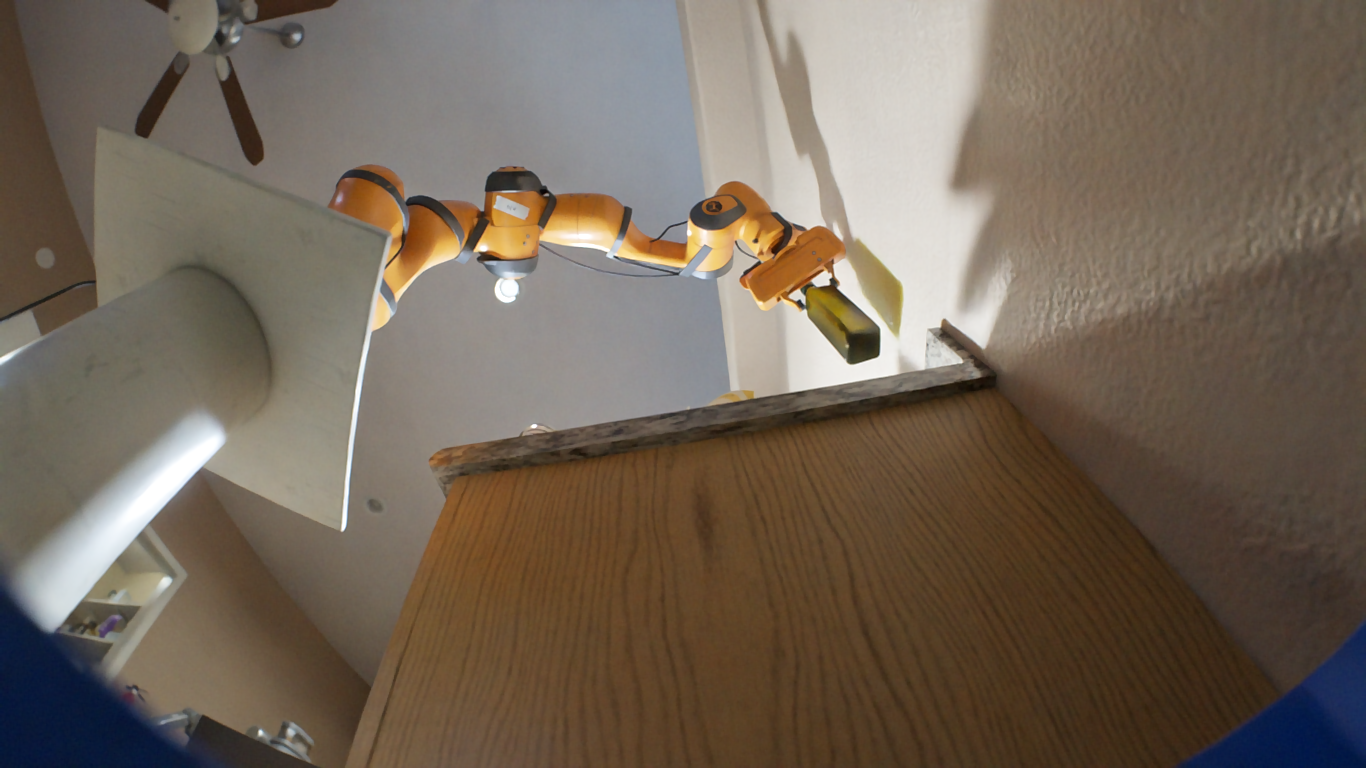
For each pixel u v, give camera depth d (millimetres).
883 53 594
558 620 353
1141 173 260
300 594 3251
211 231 319
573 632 342
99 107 1547
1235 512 217
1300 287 160
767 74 1215
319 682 3261
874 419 510
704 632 329
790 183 1257
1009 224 439
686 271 1069
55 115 1448
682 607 351
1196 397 248
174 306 283
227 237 324
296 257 341
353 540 3151
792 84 1033
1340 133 116
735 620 334
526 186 878
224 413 322
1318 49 112
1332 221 133
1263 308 187
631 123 2450
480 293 2663
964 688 253
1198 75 188
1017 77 360
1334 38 102
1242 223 190
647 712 281
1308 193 143
